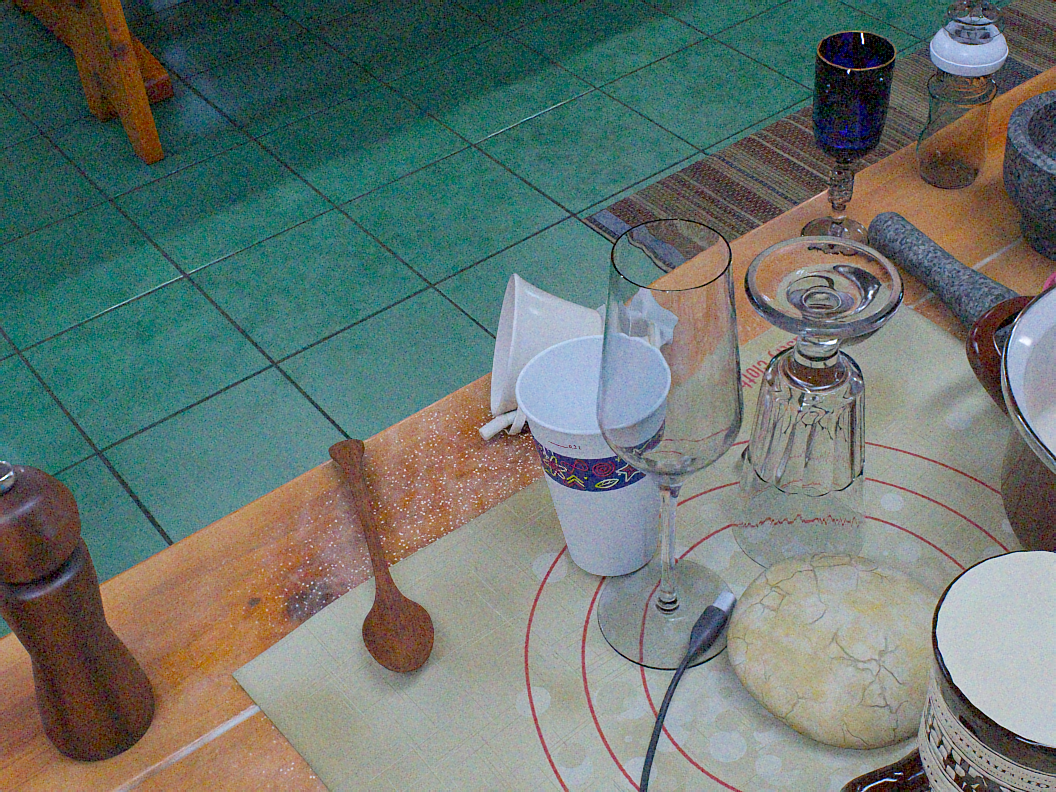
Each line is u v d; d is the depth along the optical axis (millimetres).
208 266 2547
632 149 2752
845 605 725
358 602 796
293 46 3122
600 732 726
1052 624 572
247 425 2233
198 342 2389
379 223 2614
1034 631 570
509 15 3174
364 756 723
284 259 2548
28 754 735
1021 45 2953
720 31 3075
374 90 2965
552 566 808
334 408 2251
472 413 908
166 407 2274
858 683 702
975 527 814
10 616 659
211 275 2524
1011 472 779
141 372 2340
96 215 2681
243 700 753
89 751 721
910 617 722
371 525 814
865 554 803
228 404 2271
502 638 773
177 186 2739
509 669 757
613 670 754
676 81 2929
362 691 752
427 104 2914
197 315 2443
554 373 773
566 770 711
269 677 762
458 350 2340
